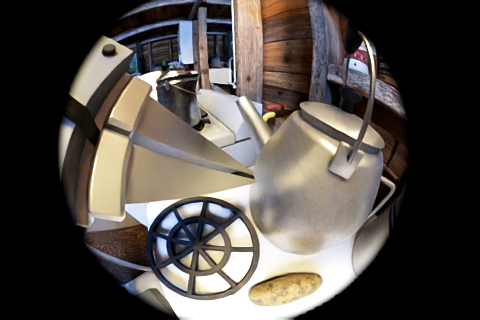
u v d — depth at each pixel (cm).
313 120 9.5
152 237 12.7
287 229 9.6
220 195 21.7
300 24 21.9
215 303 5.9
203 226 16.5
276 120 50.1
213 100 60.3
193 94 36.4
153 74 38.5
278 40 35.4
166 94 30.5
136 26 54.2
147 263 51.7
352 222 5.9
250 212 18.6
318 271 7.9
